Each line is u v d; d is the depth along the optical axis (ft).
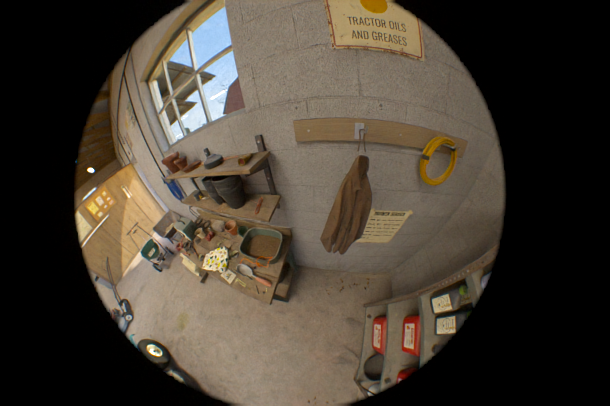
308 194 2.193
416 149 1.098
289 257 3.620
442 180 0.944
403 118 0.959
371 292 3.292
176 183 3.672
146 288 3.321
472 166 0.658
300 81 1.095
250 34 0.725
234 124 1.667
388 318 1.467
